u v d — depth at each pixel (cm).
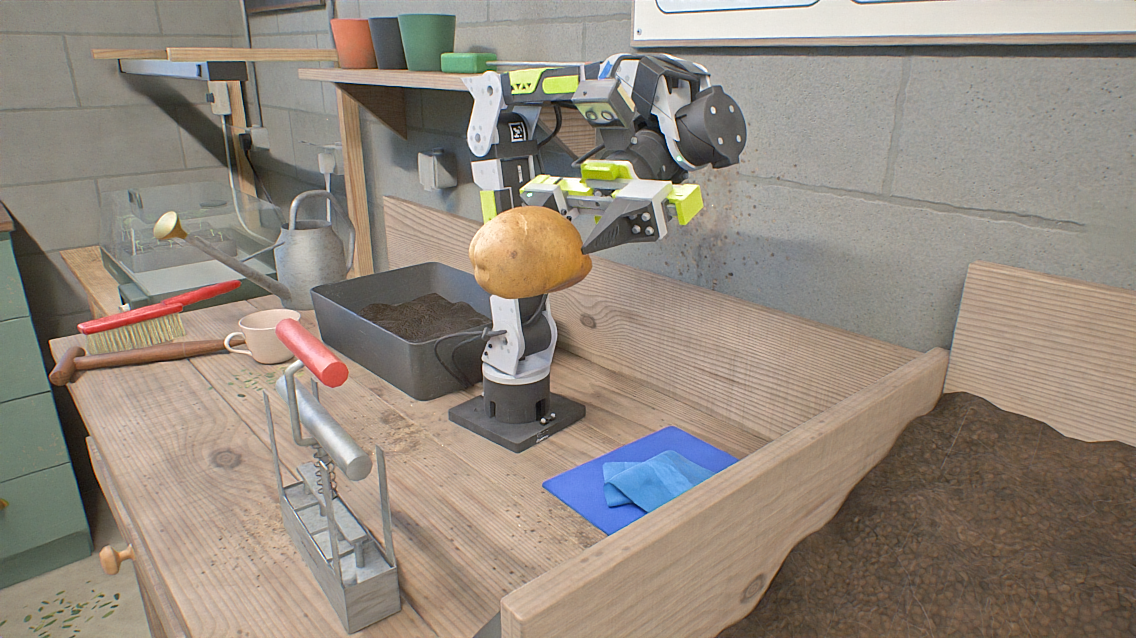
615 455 92.0
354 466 59.0
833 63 80.1
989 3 65.9
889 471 66.1
